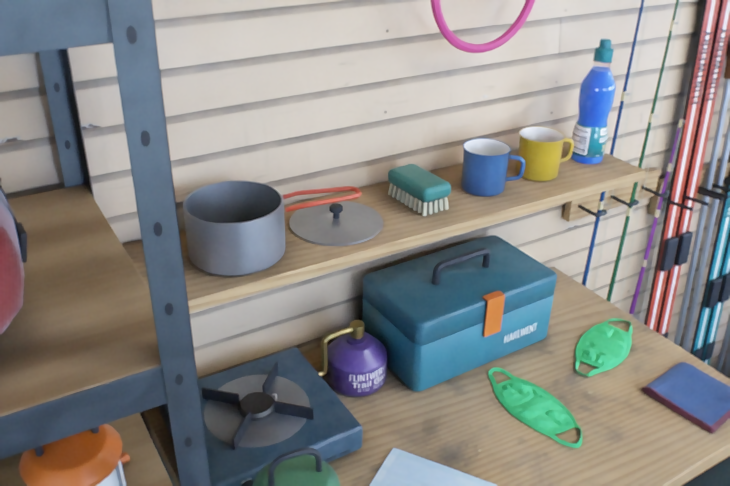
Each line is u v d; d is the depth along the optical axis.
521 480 1.111
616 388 1.303
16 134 0.954
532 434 1.199
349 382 1.257
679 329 2.002
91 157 1.021
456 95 1.318
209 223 0.980
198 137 1.093
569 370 1.347
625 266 1.857
